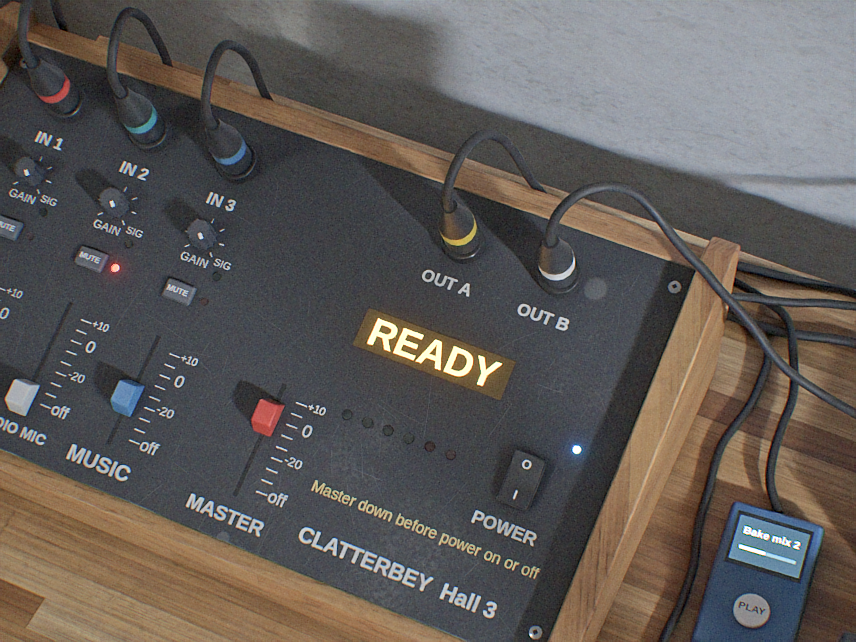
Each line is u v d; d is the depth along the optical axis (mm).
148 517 1108
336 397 1110
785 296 1239
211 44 1528
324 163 1159
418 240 1133
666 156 1396
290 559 1084
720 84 1313
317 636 1093
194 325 1139
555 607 1050
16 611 1105
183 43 1546
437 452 1089
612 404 1081
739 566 1102
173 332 1140
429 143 1508
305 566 1081
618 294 1101
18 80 1212
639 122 1379
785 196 1377
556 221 1024
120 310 1150
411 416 1099
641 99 1358
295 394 1115
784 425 1164
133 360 1138
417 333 1113
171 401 1126
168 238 1160
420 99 1469
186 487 1107
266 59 1510
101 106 1196
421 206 1139
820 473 1156
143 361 1137
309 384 1115
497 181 1140
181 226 1161
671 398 1063
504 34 1368
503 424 1088
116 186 1177
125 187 1176
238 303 1139
